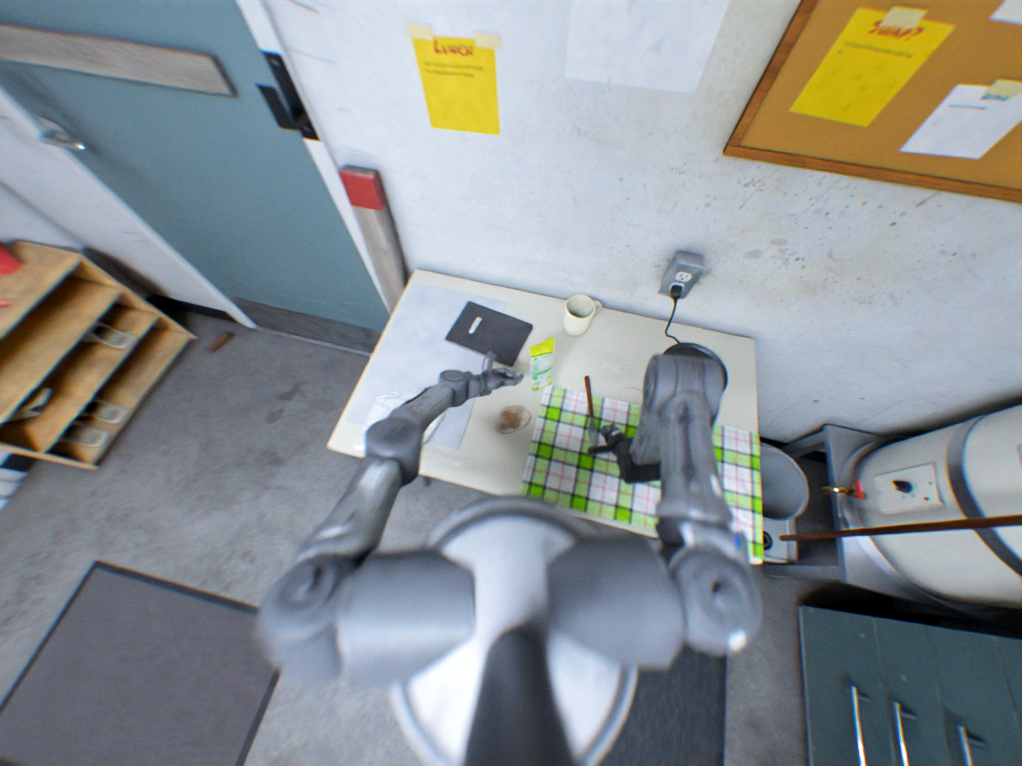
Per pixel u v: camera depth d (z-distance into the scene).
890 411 1.193
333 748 1.206
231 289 1.633
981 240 0.675
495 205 0.881
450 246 1.042
